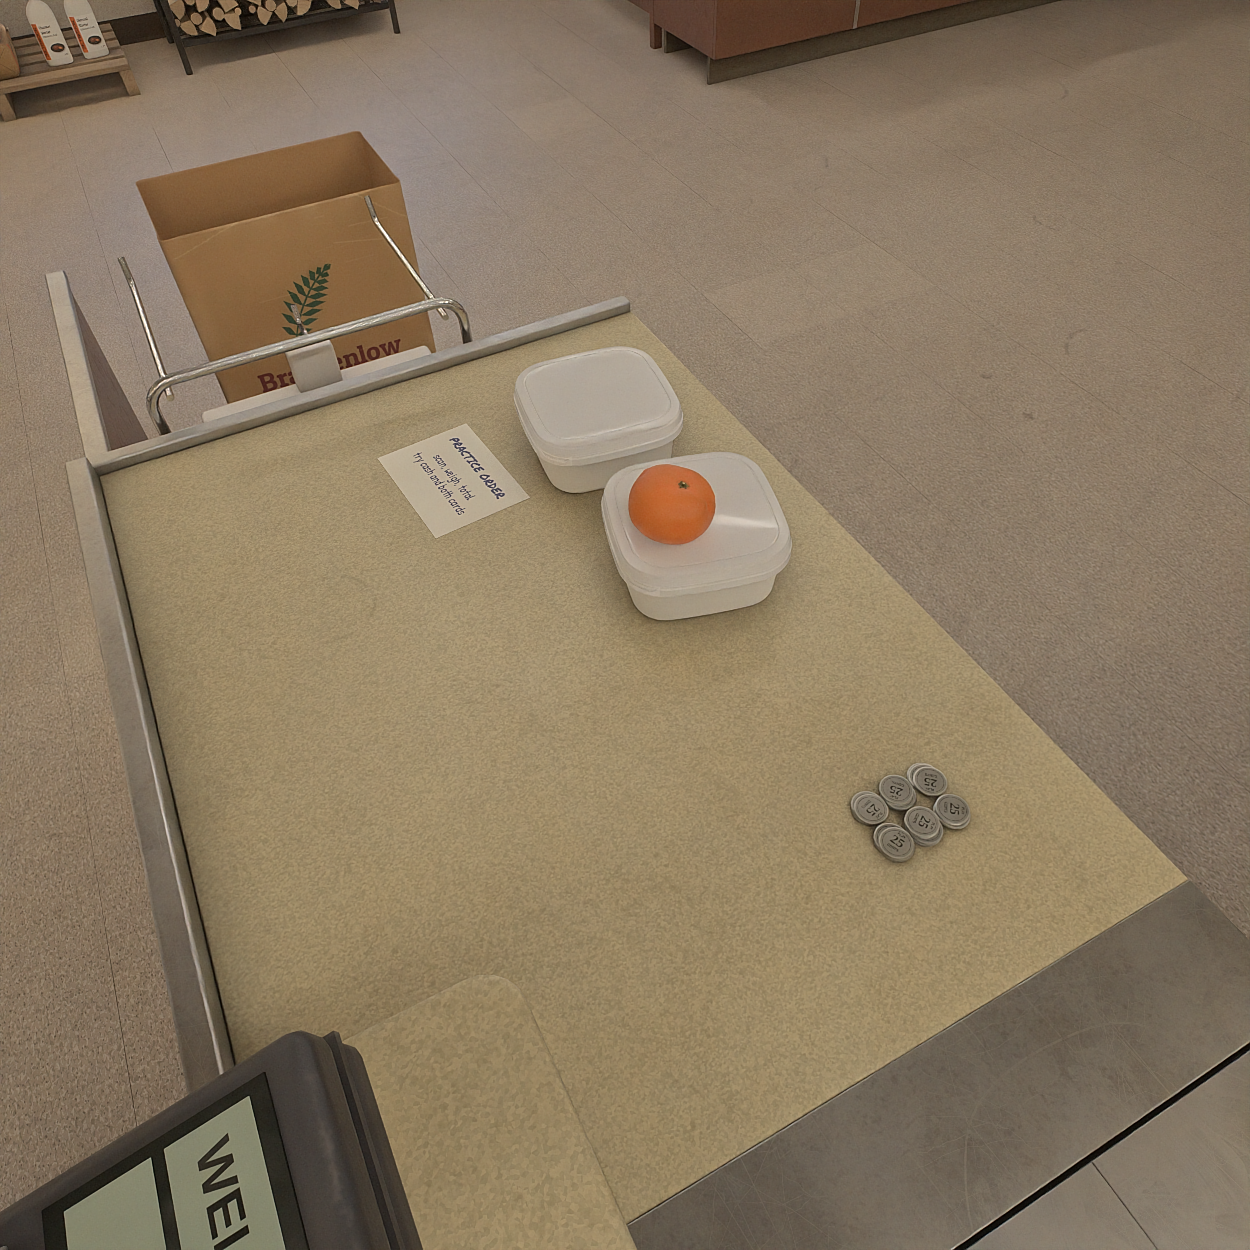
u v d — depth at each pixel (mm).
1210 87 3599
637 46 4051
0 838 1656
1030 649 1863
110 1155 199
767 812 680
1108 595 1949
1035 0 4203
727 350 2559
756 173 3240
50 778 1734
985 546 2050
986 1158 534
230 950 625
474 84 3828
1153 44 3897
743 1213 520
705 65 3889
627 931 626
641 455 889
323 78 3917
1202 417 2315
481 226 3051
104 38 3971
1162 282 2717
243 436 982
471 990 387
